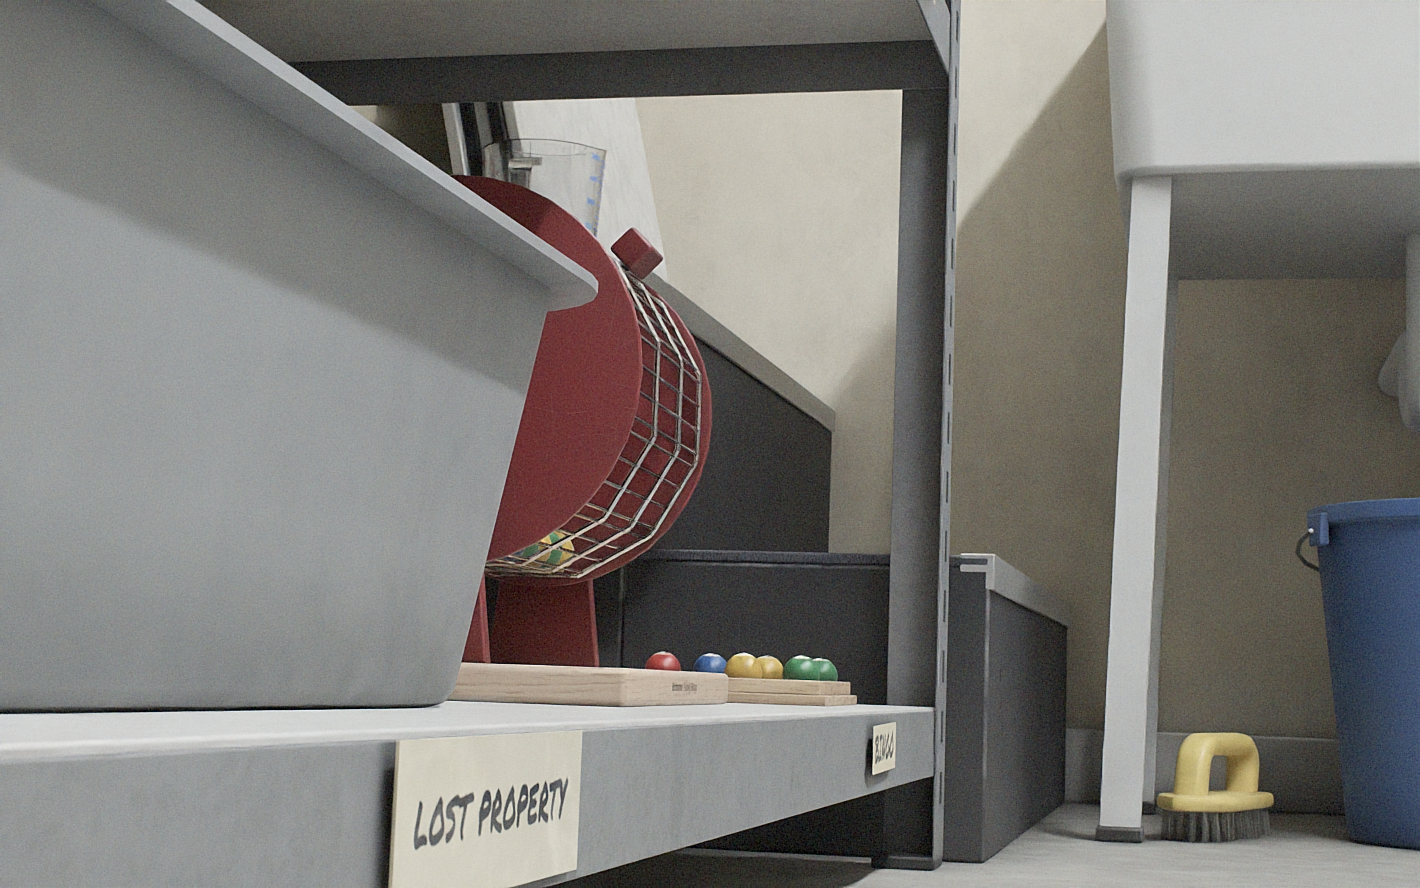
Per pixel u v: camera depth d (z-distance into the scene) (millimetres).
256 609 547
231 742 370
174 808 344
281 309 534
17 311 422
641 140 2142
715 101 2350
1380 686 1654
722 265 2324
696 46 1429
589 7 1354
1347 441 2150
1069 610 2138
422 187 585
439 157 1862
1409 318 1830
